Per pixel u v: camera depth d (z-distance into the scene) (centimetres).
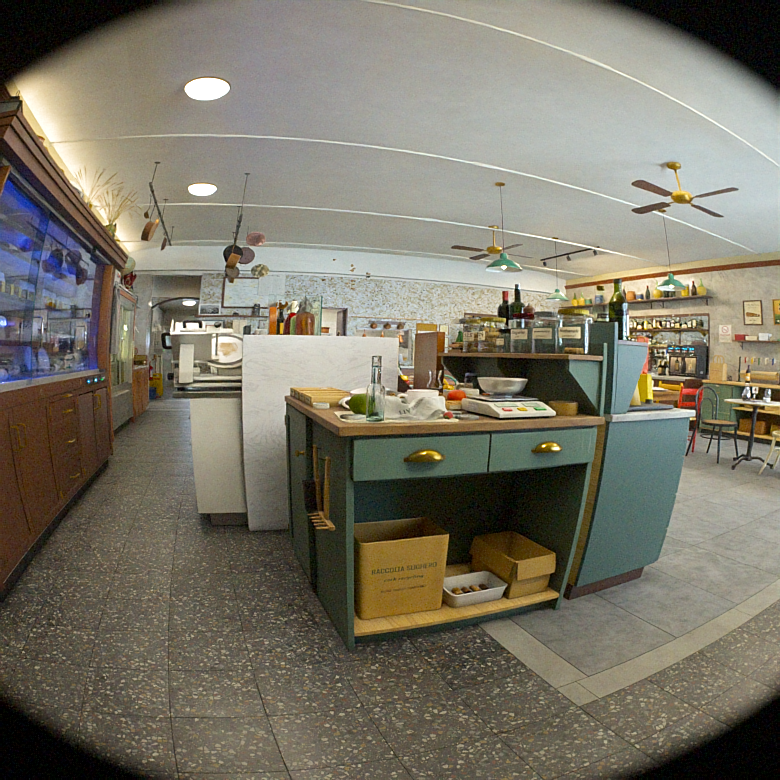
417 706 96.2
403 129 309.9
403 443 121.7
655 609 141.2
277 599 161.5
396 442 121.1
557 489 158.4
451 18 139.4
